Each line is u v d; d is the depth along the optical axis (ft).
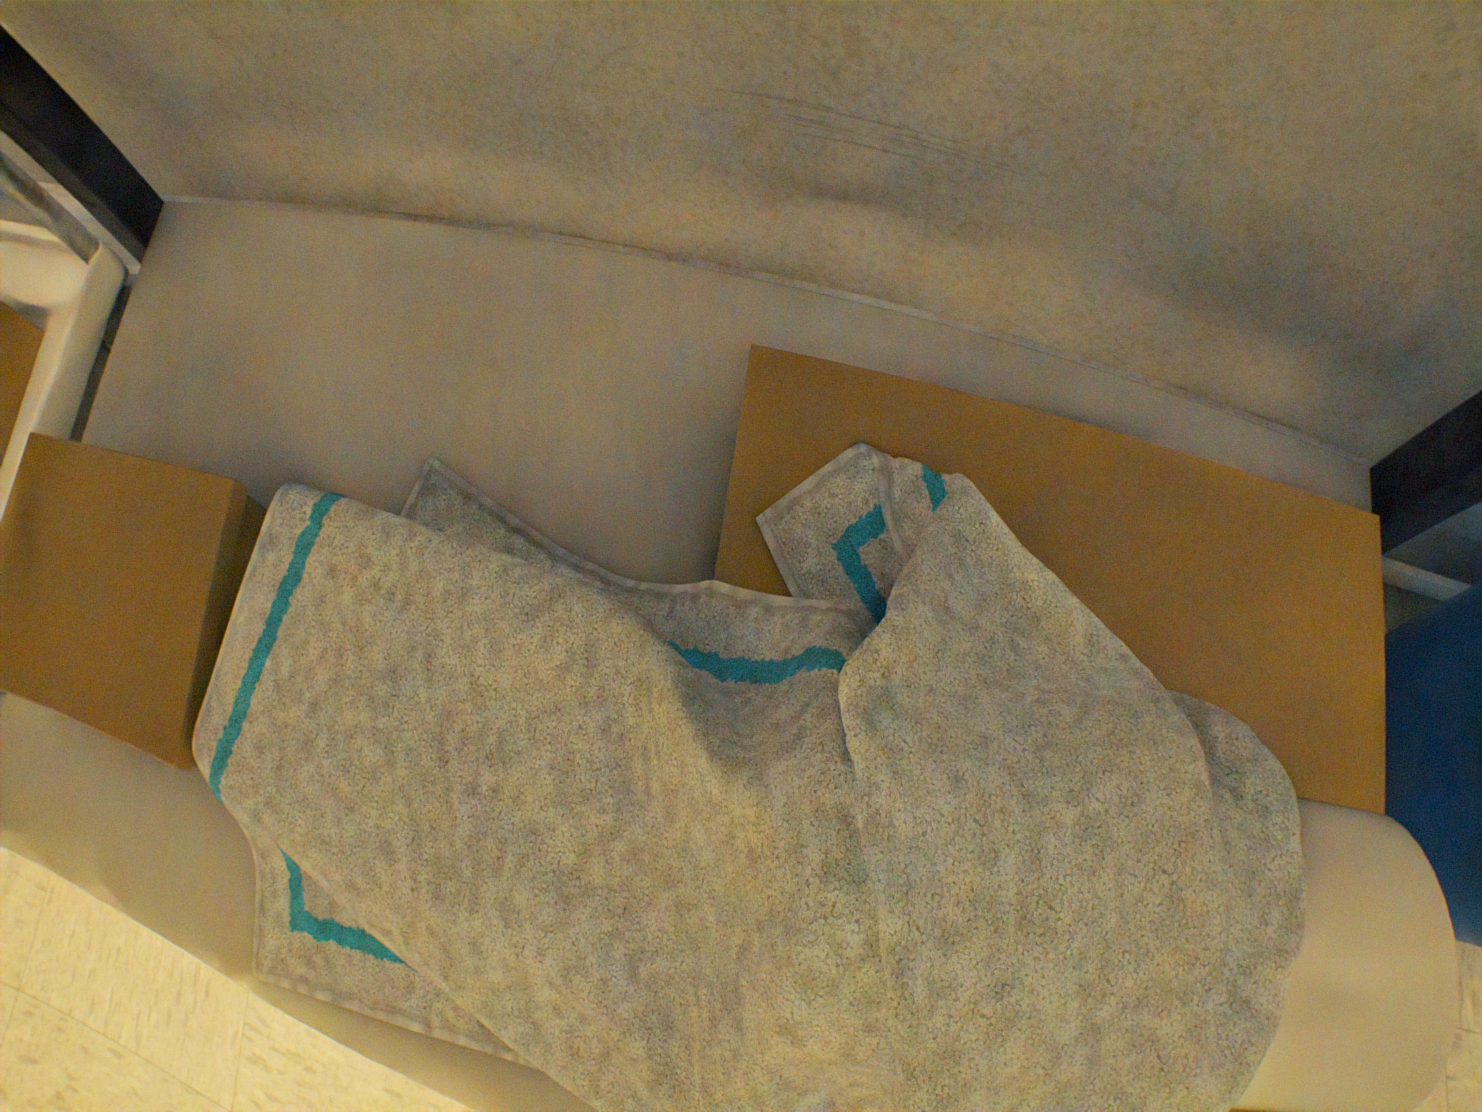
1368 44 0.994
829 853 0.898
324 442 1.701
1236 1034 0.800
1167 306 1.711
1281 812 0.903
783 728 1.074
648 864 1.192
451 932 1.177
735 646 1.320
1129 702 1.012
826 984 0.890
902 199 1.696
